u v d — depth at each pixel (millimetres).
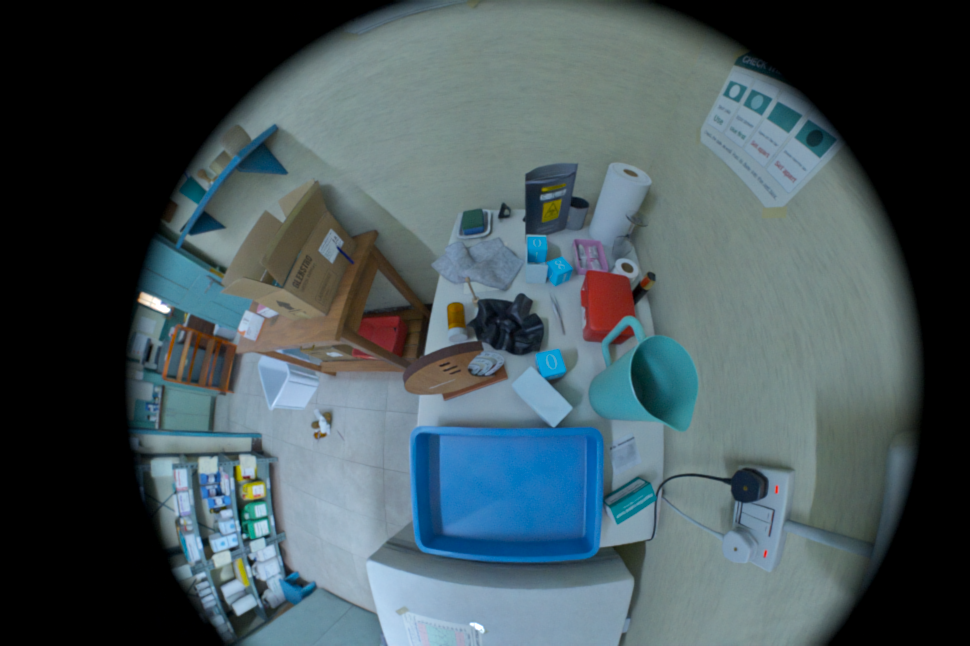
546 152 388
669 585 299
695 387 251
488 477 414
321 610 666
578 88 203
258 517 778
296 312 463
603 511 401
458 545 356
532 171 324
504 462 420
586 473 413
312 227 358
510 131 327
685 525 320
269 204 294
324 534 1027
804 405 129
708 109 122
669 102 178
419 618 286
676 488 379
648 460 421
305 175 280
